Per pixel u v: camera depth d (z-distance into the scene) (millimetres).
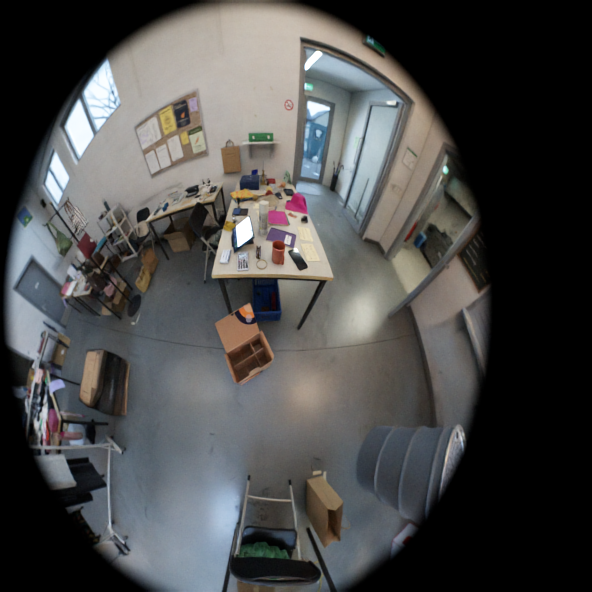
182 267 1908
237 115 932
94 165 793
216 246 1343
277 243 730
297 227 923
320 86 1158
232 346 1050
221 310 1520
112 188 1269
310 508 490
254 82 616
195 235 2265
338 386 1041
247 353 1284
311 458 791
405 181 801
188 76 482
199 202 1258
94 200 1252
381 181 1114
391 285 1478
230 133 1109
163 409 1058
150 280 1874
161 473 741
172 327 1471
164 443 898
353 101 1057
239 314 1042
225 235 930
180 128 960
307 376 1135
